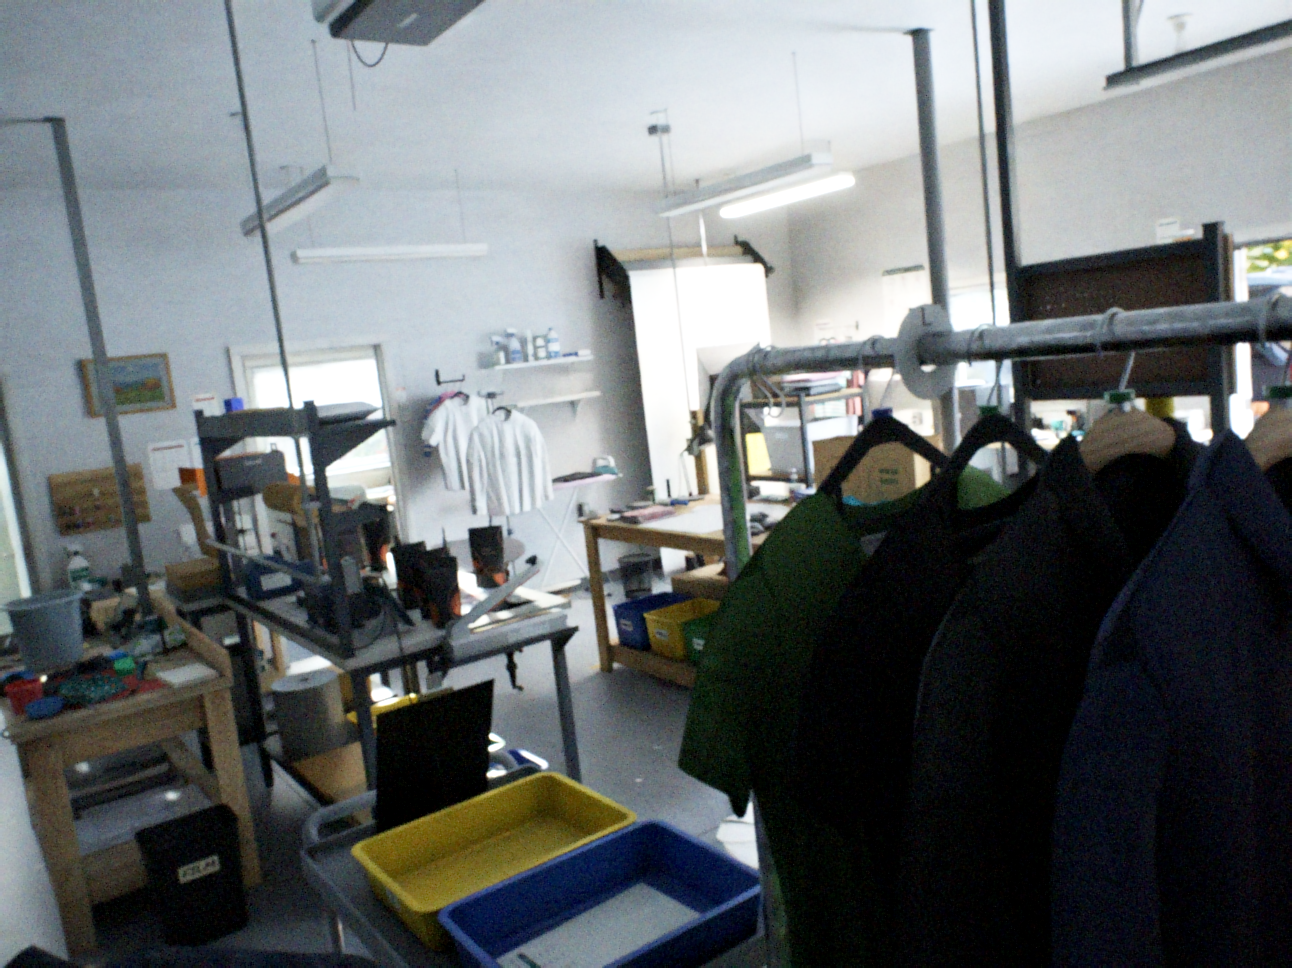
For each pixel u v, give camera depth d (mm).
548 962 1459
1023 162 7040
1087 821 575
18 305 5600
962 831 669
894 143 7224
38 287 5652
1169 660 582
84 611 4437
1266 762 658
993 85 3069
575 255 7694
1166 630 587
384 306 6828
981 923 680
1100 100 6522
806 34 4371
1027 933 741
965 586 690
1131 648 579
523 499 6449
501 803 1877
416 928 1551
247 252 6298
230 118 4659
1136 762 575
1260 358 9161
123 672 3700
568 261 7659
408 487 6961
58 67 3729
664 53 4413
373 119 4961
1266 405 8969
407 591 3811
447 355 7111
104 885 3413
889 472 4699
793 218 8896
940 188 4581
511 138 5707
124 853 3519
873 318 8353
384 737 1807
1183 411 6290
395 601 3418
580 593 7731
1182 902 616
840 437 5163
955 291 7670
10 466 5742
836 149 7201
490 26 3815
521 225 7413
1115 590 746
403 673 5054
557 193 7581
